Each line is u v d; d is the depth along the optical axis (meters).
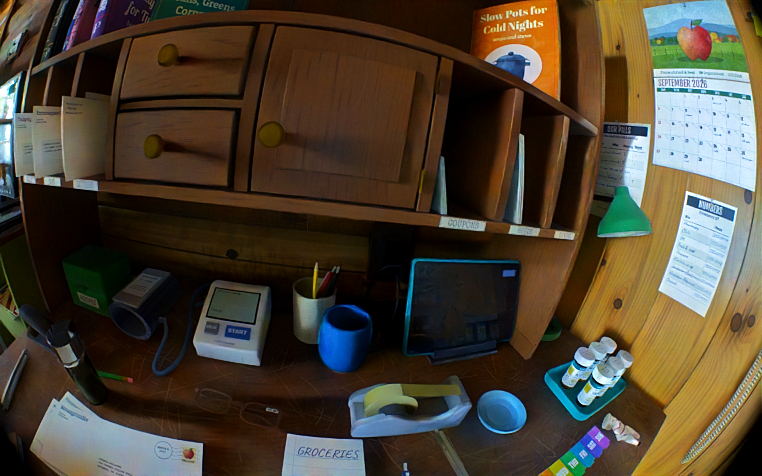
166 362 0.240
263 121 0.199
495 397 0.290
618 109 0.387
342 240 0.507
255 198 0.213
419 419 0.233
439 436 0.226
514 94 0.243
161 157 0.180
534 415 0.251
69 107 0.111
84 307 0.224
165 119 0.171
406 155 0.235
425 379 0.340
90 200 0.300
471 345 0.392
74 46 0.097
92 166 0.171
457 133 0.374
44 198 0.157
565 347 0.412
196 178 0.195
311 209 0.227
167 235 0.404
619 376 0.245
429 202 0.253
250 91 0.188
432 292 0.389
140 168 0.175
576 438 0.185
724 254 0.118
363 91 0.208
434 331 0.384
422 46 0.206
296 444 0.194
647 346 0.261
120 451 0.076
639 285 0.326
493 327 0.416
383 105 0.215
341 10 0.354
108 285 0.251
